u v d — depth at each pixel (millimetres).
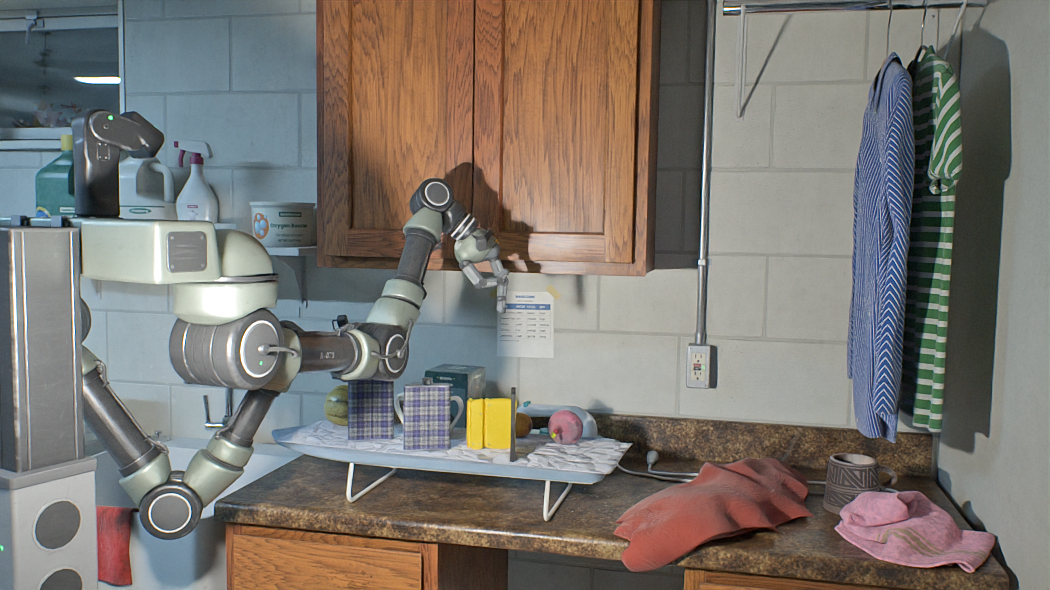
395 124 2025
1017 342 1576
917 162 1739
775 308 2179
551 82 1939
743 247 2184
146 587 1921
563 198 1953
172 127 2502
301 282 2441
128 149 1346
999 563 1634
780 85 2136
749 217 2176
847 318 2144
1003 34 1724
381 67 2022
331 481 2001
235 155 2466
